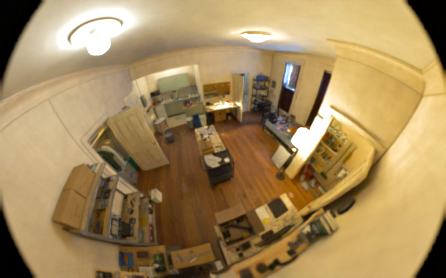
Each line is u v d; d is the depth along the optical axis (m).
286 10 0.470
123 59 1.551
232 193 2.519
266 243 0.895
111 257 0.631
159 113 5.195
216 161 2.254
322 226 0.558
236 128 4.535
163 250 1.063
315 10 0.311
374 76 0.441
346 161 1.614
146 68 2.782
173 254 0.969
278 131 3.483
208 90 4.235
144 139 2.378
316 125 1.644
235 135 4.186
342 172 1.603
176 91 5.342
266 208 1.564
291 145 3.051
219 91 4.430
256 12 0.629
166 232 1.787
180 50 2.789
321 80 2.463
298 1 0.292
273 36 1.451
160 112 5.185
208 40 2.064
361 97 0.727
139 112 1.933
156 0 0.288
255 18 0.781
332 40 0.682
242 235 1.279
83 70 0.701
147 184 2.663
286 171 2.786
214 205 2.308
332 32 0.508
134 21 0.431
